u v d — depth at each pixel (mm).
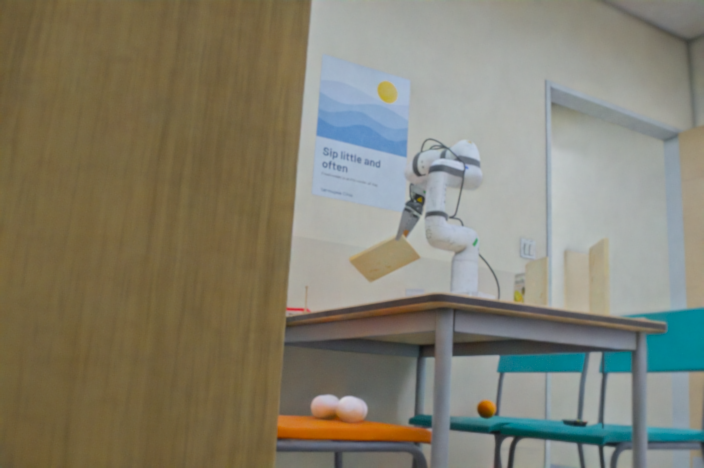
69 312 176
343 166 2765
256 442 195
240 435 193
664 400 3901
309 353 2563
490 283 3037
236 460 191
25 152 177
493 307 1524
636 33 3875
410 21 3061
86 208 182
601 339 1746
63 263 177
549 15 3526
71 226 180
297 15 224
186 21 205
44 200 177
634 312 4193
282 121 215
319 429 1417
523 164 3253
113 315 181
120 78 192
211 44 208
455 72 3140
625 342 1789
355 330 1852
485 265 3039
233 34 212
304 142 2698
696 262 3649
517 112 3291
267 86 215
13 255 171
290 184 213
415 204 2331
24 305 171
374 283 2749
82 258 180
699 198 3692
